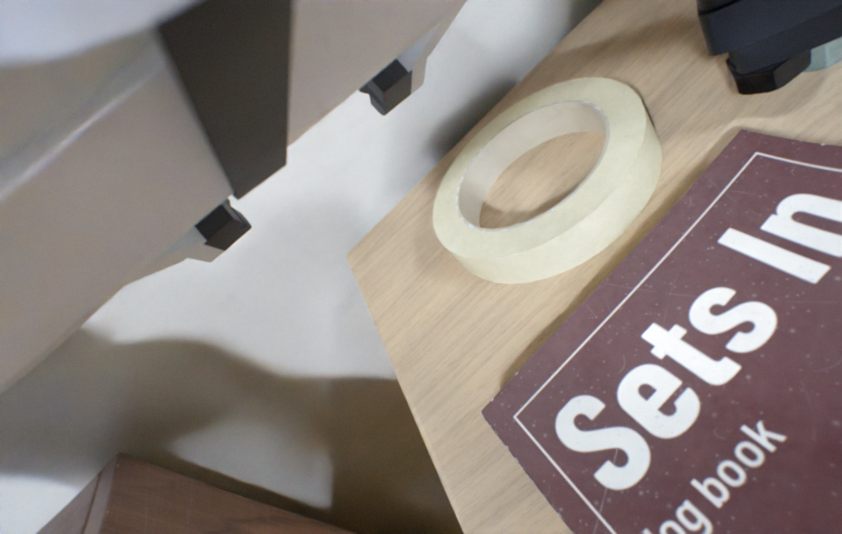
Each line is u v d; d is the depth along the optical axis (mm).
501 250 187
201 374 344
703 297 131
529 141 243
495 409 154
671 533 104
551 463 132
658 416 121
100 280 69
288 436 403
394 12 68
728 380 115
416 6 72
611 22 266
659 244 149
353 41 67
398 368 216
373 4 63
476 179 242
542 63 289
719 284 130
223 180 72
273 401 379
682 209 151
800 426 100
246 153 61
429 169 325
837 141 144
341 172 305
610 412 129
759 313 118
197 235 109
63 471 344
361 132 297
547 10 299
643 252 151
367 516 498
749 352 115
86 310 72
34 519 357
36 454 330
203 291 314
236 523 297
